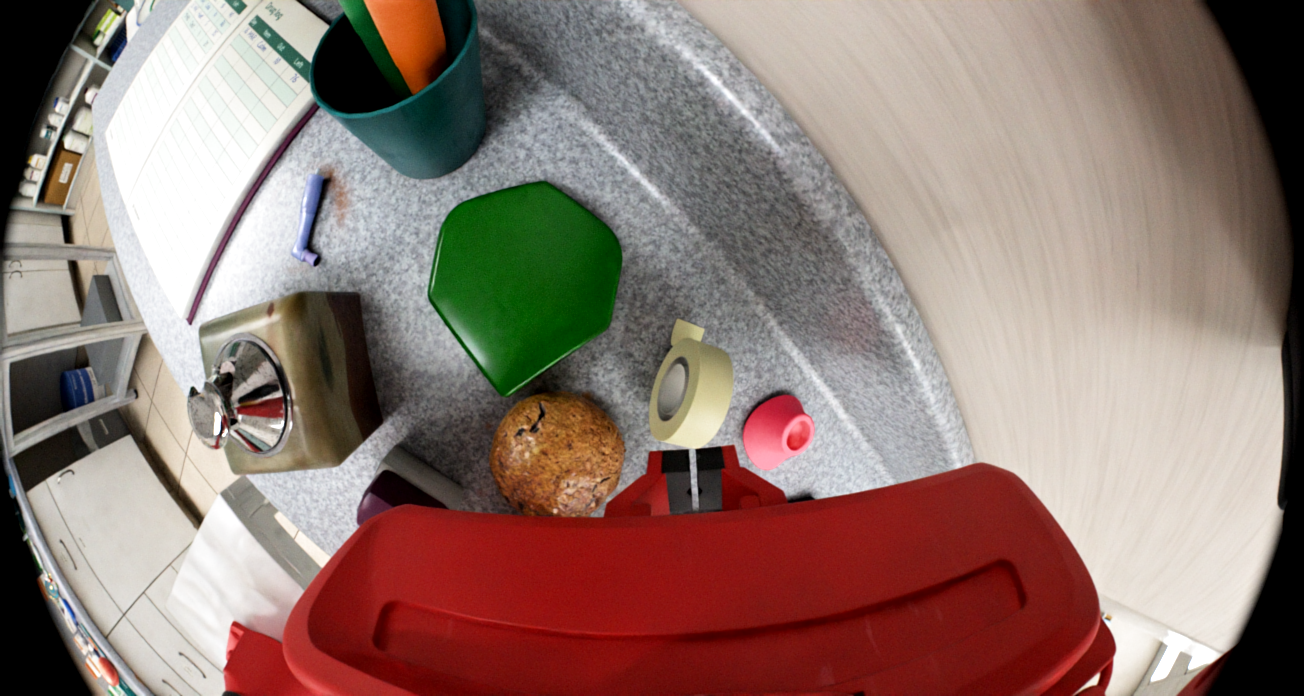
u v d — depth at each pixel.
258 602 0.217
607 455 0.204
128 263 0.094
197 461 0.726
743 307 0.244
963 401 0.180
